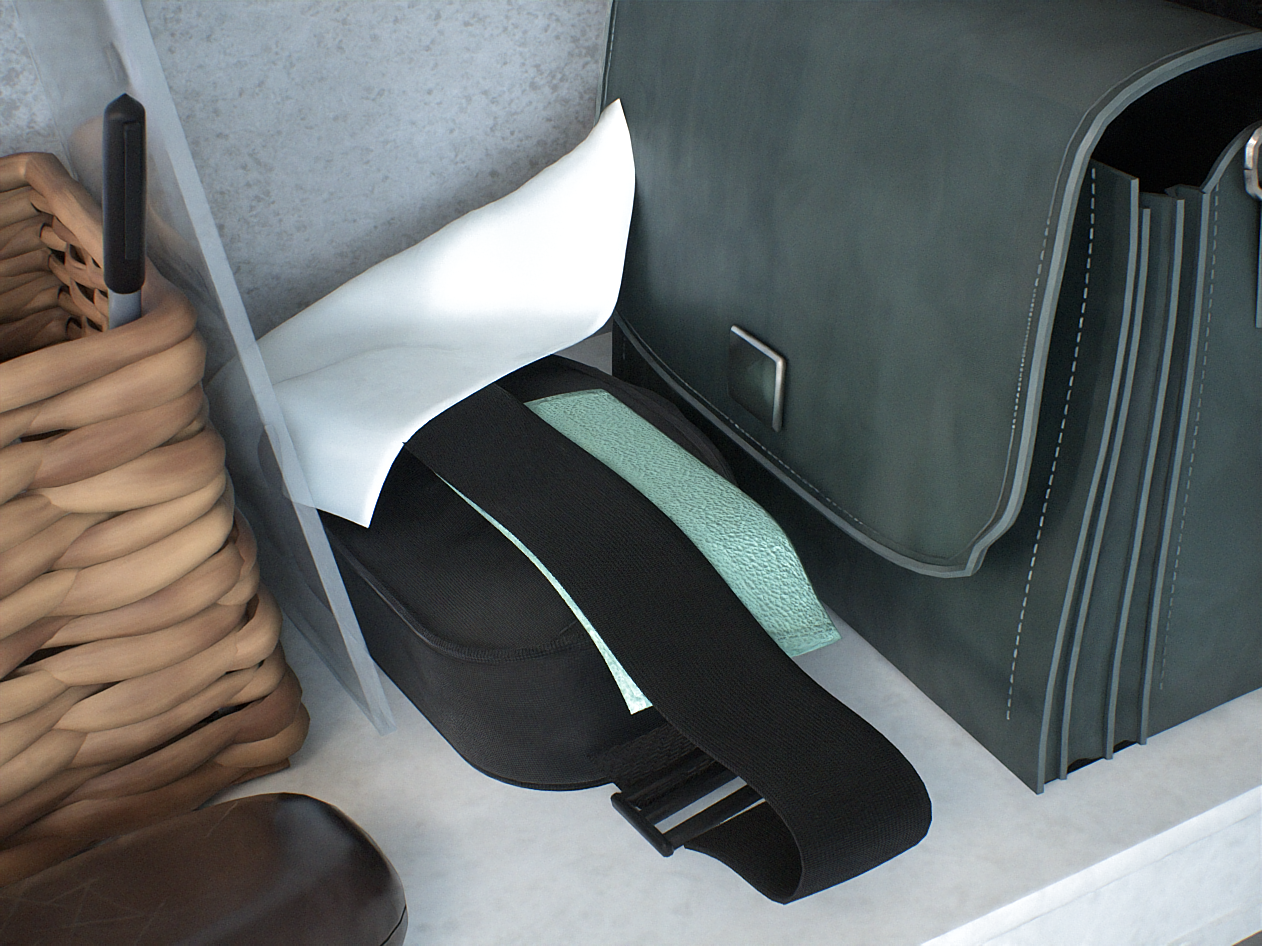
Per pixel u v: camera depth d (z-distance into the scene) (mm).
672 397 619
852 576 525
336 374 576
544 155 721
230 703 495
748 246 533
